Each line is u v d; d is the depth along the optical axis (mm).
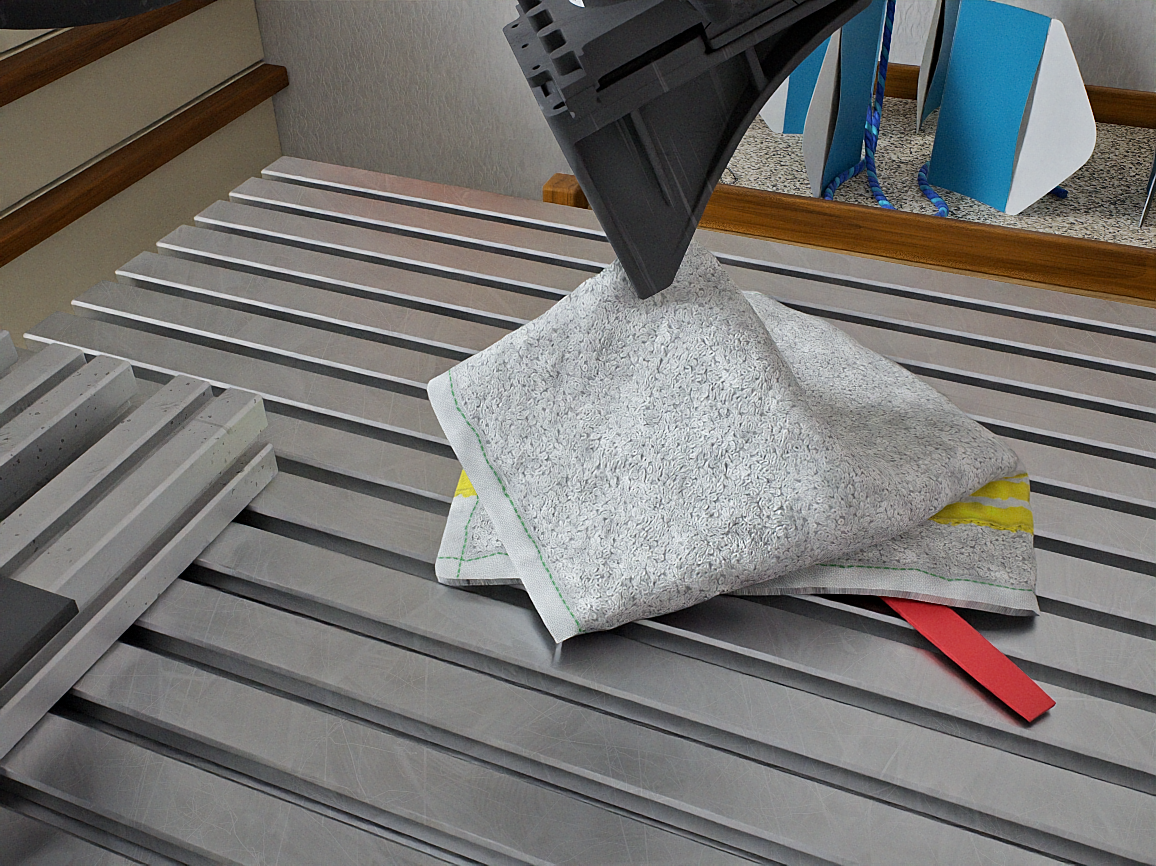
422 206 664
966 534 418
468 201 659
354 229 633
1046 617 399
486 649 390
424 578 419
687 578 386
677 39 335
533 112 1456
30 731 365
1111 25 1160
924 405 458
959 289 575
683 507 393
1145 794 342
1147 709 378
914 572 398
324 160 1621
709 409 394
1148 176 1040
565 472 408
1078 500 457
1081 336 539
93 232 1326
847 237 943
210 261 615
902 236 925
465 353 538
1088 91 1125
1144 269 870
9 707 354
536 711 369
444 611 404
